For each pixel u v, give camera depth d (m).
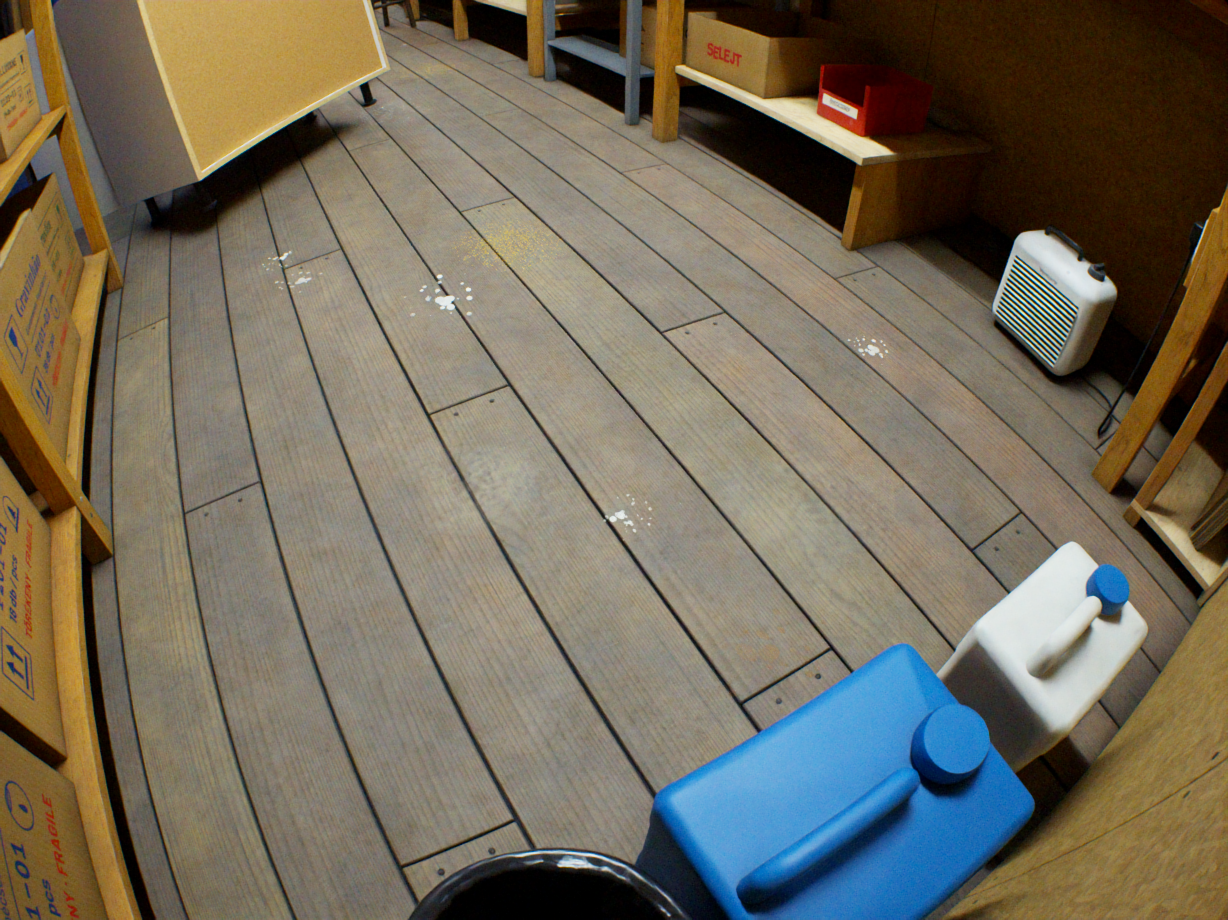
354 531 0.914
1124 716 0.702
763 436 1.040
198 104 1.293
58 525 0.751
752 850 0.398
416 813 0.667
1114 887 0.265
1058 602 0.558
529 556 0.893
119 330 1.251
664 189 1.574
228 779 0.669
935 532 0.918
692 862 0.402
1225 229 0.596
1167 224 1.066
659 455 1.008
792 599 0.857
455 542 0.905
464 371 1.126
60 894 0.374
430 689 0.767
